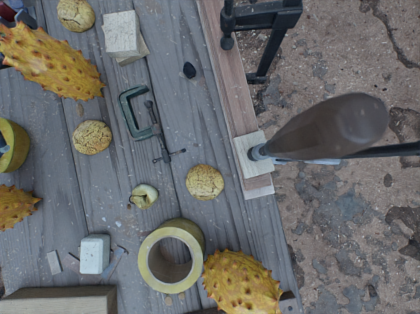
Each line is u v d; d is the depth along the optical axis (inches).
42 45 8.02
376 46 43.16
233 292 8.01
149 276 9.99
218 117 12.07
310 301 41.59
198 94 12.17
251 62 44.06
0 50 7.94
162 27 12.42
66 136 12.46
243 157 9.73
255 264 8.94
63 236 12.14
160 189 12.03
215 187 11.12
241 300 7.72
